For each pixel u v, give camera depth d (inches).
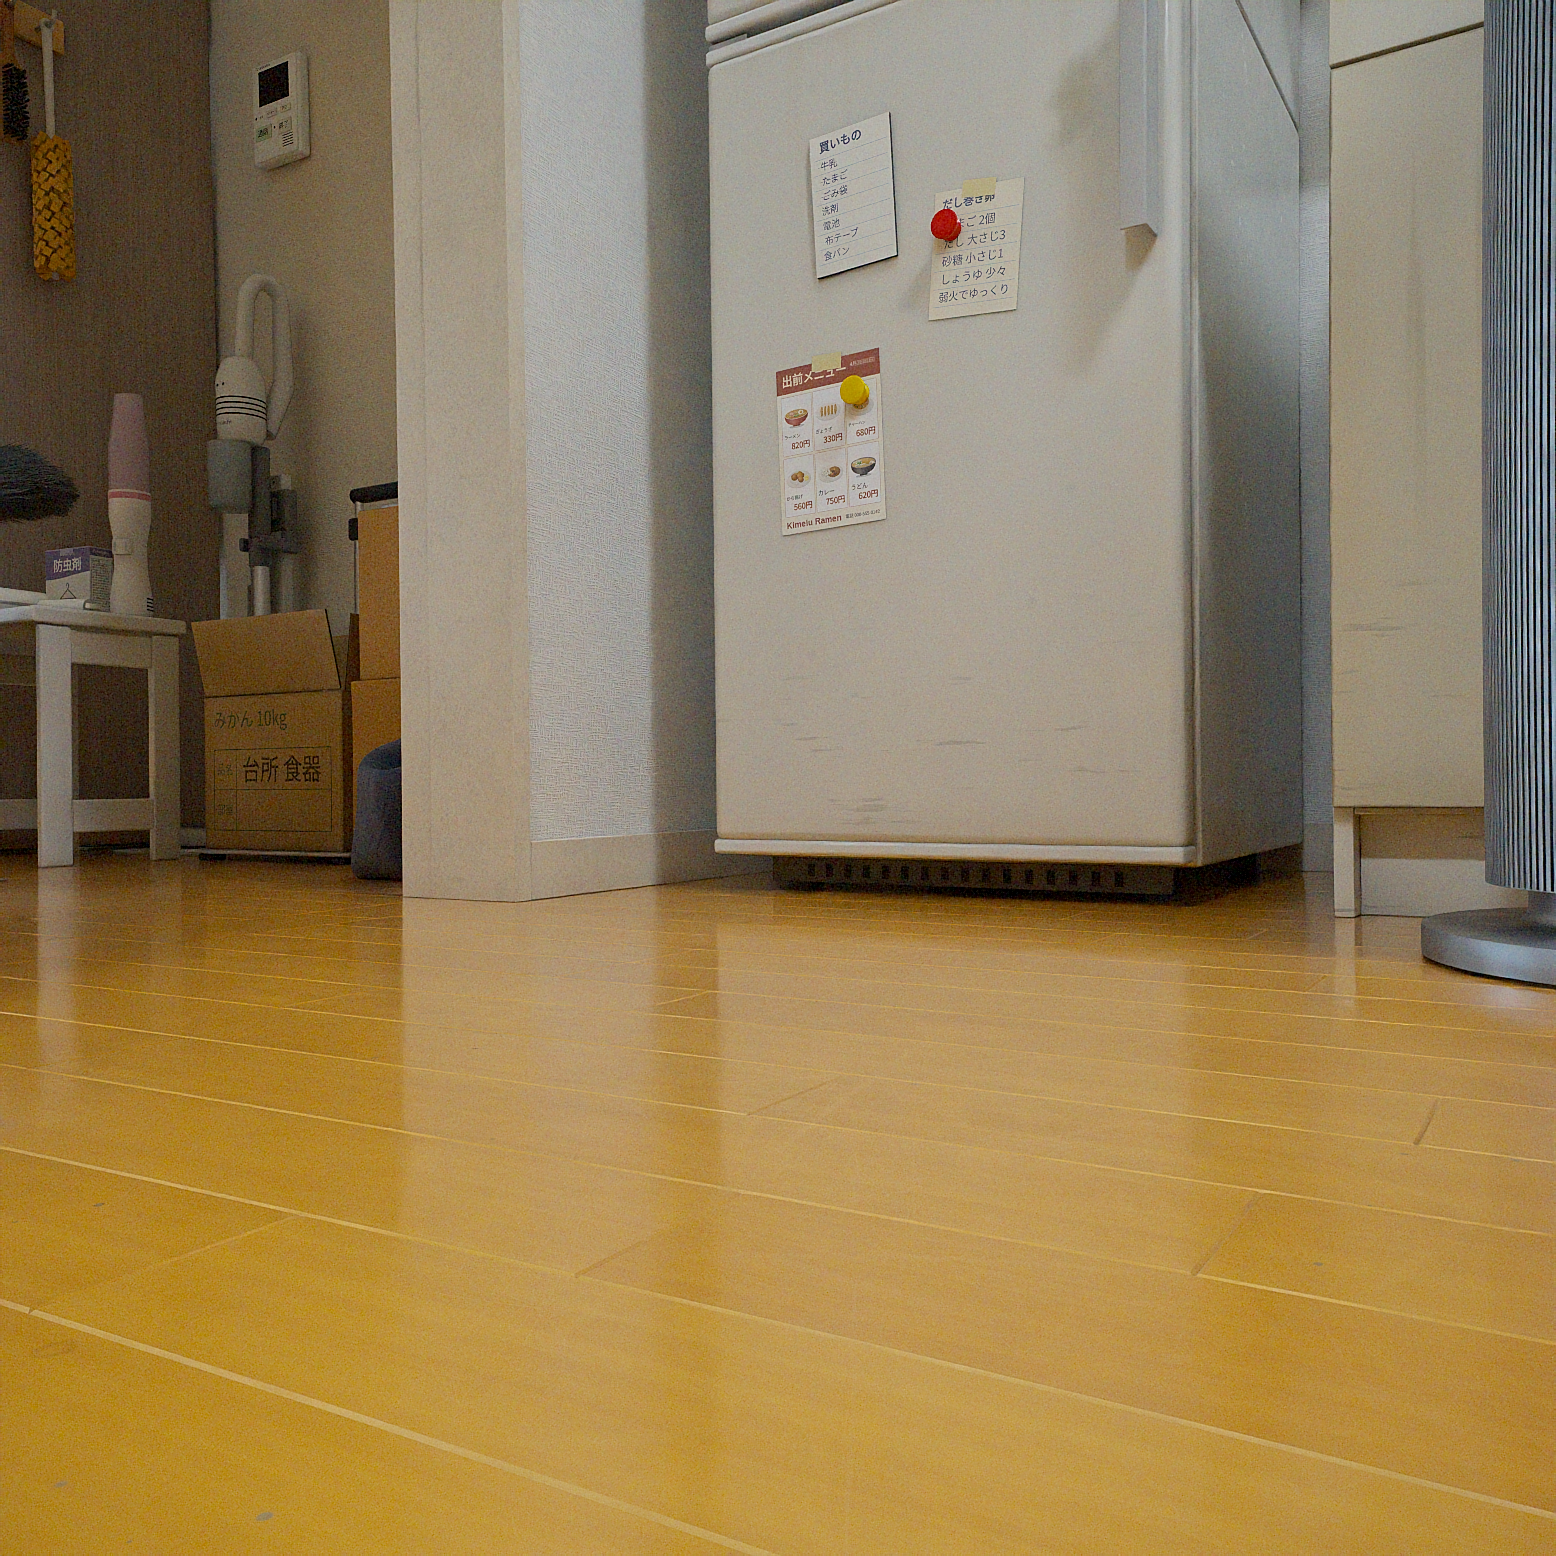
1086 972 32.46
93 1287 12.94
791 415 54.67
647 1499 8.95
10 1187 16.16
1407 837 44.59
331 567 102.12
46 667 79.83
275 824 81.96
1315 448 65.74
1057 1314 11.91
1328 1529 8.58
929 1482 9.13
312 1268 13.26
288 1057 23.44
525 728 53.47
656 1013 27.32
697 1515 8.75
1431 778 42.52
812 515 54.17
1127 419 47.57
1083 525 48.40
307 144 102.63
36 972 34.74
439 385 54.86
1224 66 52.29
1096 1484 9.09
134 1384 10.81
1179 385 46.94
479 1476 9.28
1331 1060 22.35
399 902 53.51
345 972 33.86
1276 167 60.56
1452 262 42.24
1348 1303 12.19
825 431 53.85
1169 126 46.89
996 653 50.13
